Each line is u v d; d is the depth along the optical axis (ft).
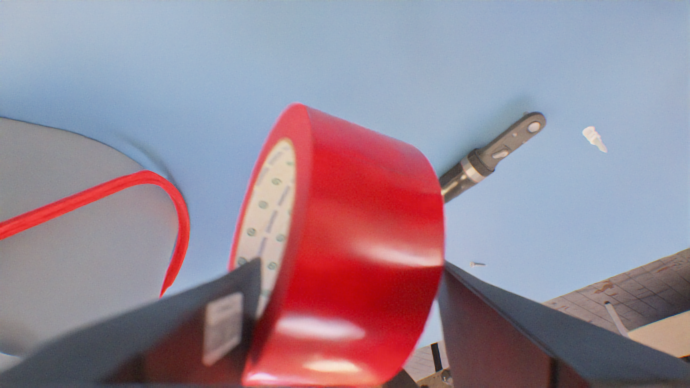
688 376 0.185
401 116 1.417
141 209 1.440
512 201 1.781
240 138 1.459
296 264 0.329
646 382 0.180
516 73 1.309
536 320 0.252
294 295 0.332
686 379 0.182
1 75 1.241
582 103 1.408
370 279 0.361
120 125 1.396
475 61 1.272
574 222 1.913
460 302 0.344
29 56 1.200
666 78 1.347
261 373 0.370
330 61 1.251
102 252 1.221
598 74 1.325
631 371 0.189
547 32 1.211
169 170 1.560
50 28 1.141
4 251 1.026
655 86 1.368
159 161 1.524
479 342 0.301
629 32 1.222
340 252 0.347
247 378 0.376
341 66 1.265
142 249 1.388
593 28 1.208
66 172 1.278
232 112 1.375
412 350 0.407
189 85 1.293
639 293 8.439
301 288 0.334
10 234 1.014
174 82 1.283
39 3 1.091
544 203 1.800
